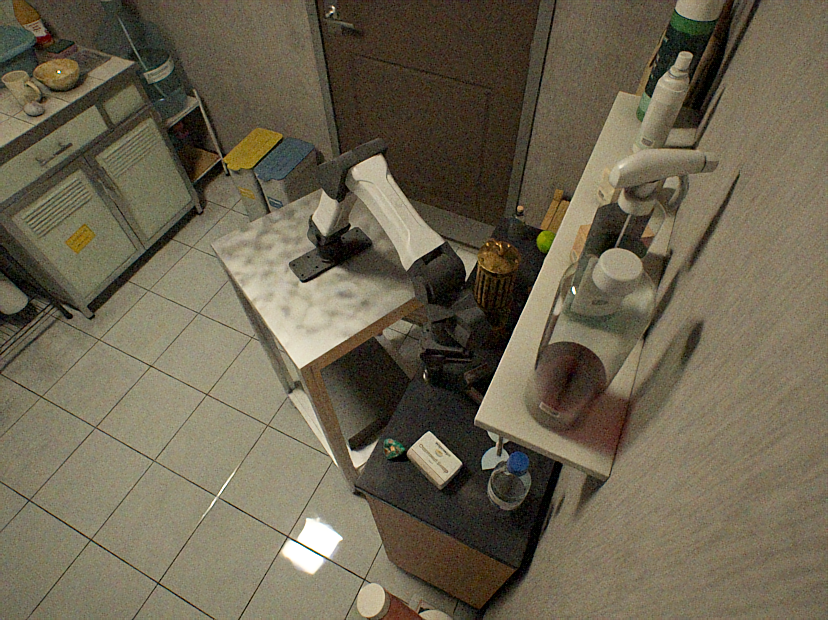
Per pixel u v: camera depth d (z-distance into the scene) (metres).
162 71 2.197
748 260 0.337
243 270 1.195
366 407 1.717
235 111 2.486
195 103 2.431
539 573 0.730
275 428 1.934
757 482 0.214
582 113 1.702
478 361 1.088
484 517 0.898
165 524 1.726
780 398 0.222
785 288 0.261
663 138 0.781
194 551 1.676
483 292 0.967
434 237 0.790
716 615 0.207
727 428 0.267
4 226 1.749
